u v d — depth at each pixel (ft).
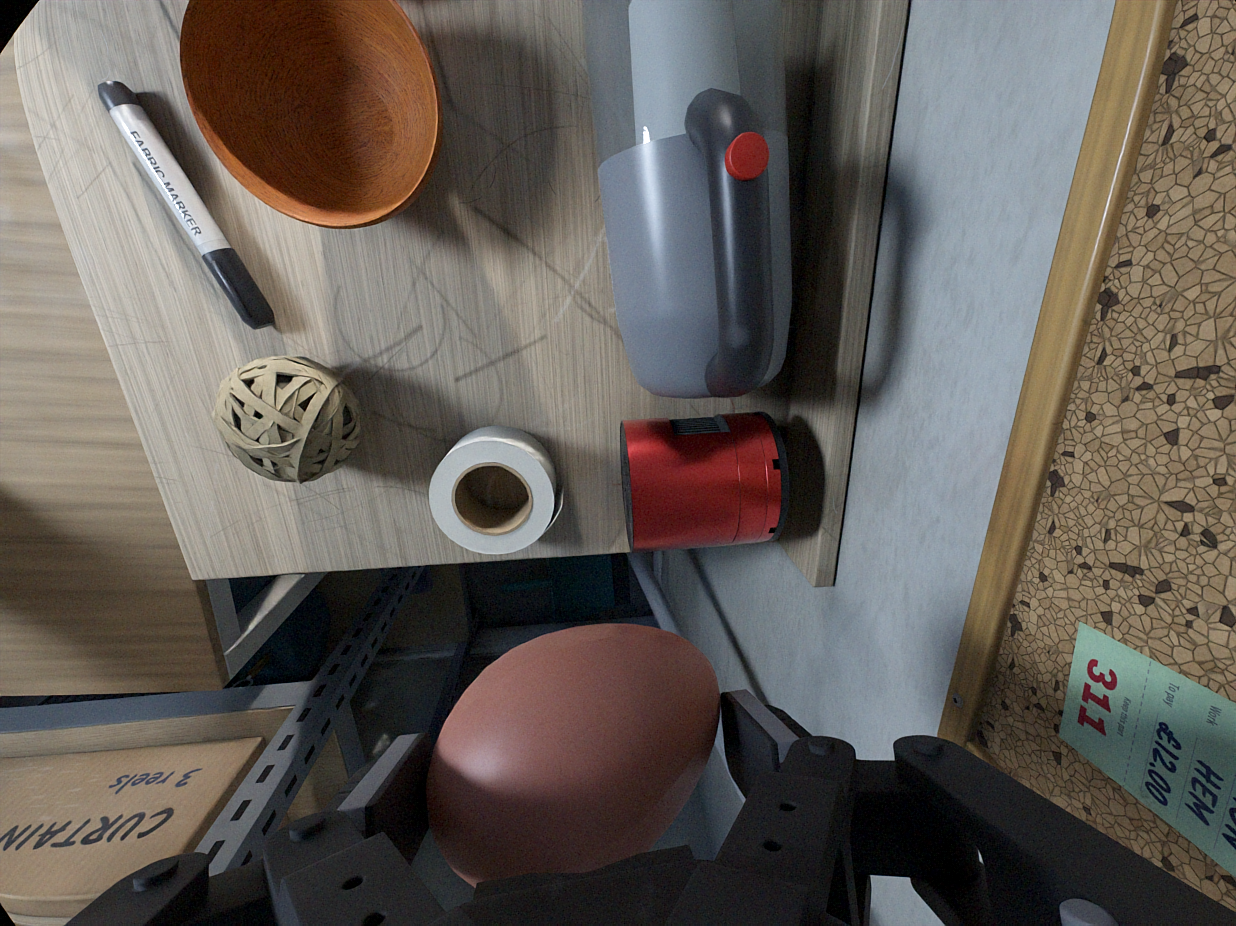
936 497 0.826
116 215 0.983
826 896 0.194
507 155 1.021
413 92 0.913
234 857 1.437
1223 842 0.430
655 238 0.814
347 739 2.115
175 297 1.041
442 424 1.190
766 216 0.669
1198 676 0.449
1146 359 0.476
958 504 0.776
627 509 1.158
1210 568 0.436
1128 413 0.494
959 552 0.779
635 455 1.001
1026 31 0.618
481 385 1.170
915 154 0.829
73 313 1.348
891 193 0.898
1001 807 0.243
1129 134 0.468
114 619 1.652
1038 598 0.606
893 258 0.904
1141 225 0.475
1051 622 0.590
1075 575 0.558
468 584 4.481
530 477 1.122
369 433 1.178
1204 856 0.450
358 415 1.069
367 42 0.886
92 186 0.964
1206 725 0.440
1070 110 0.569
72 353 1.379
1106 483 0.519
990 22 0.670
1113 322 0.504
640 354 0.929
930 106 0.789
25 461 1.459
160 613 1.662
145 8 0.885
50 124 0.925
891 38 0.828
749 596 1.874
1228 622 0.426
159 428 1.124
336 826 0.278
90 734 1.907
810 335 1.127
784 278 0.871
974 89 0.701
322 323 1.088
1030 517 0.602
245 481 1.184
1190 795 0.454
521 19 0.948
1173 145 0.446
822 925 0.183
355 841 0.262
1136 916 0.177
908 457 0.894
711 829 2.756
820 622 1.285
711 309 0.830
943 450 0.803
